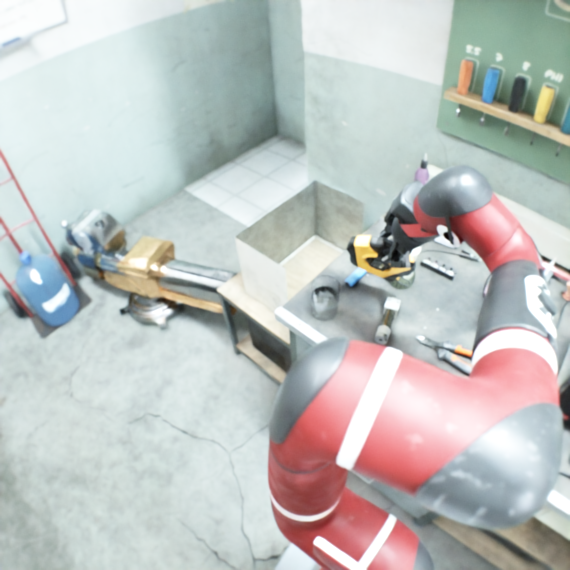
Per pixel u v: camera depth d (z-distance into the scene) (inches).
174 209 113.00
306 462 12.87
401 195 25.52
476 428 9.61
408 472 9.98
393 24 41.48
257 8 103.51
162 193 114.78
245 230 56.33
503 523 8.94
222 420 69.64
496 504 8.80
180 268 74.14
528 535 36.64
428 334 37.88
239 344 76.03
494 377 11.77
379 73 47.34
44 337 83.73
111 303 90.01
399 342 37.53
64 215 93.05
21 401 72.66
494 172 44.41
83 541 54.42
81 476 62.32
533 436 9.23
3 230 81.46
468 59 36.77
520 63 33.78
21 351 81.43
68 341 82.98
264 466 63.52
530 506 8.66
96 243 75.58
